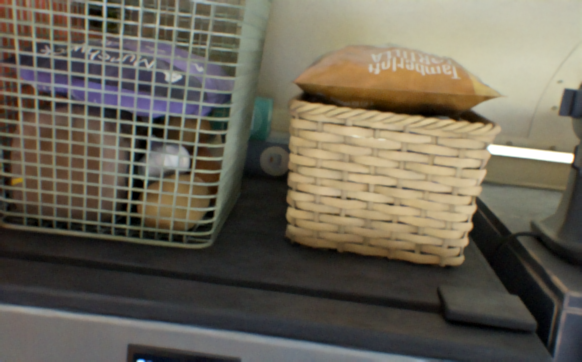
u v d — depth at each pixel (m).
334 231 0.673
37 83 0.597
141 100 0.623
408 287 0.601
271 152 1.004
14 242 0.600
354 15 0.990
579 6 0.882
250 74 0.747
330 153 0.648
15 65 0.593
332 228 0.670
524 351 0.507
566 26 0.946
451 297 0.566
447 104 0.676
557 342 0.657
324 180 0.659
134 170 0.688
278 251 0.659
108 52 0.638
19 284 0.521
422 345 0.507
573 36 0.974
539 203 1.057
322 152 0.647
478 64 1.083
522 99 1.145
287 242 0.692
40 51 0.628
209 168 0.741
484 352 0.505
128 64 0.621
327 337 0.511
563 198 0.804
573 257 0.736
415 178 0.647
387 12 0.968
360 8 0.966
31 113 0.629
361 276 0.615
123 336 0.521
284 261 0.631
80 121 0.626
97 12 1.050
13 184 0.641
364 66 0.684
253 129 0.993
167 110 0.599
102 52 0.635
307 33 1.062
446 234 0.655
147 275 0.568
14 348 0.528
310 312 0.529
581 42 0.986
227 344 0.517
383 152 0.644
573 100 0.769
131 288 0.536
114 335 0.521
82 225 0.670
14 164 0.636
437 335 0.515
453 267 0.676
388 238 0.729
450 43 1.036
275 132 1.204
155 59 0.588
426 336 0.511
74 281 0.537
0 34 0.587
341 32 1.045
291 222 0.681
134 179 0.690
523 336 0.535
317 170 0.653
